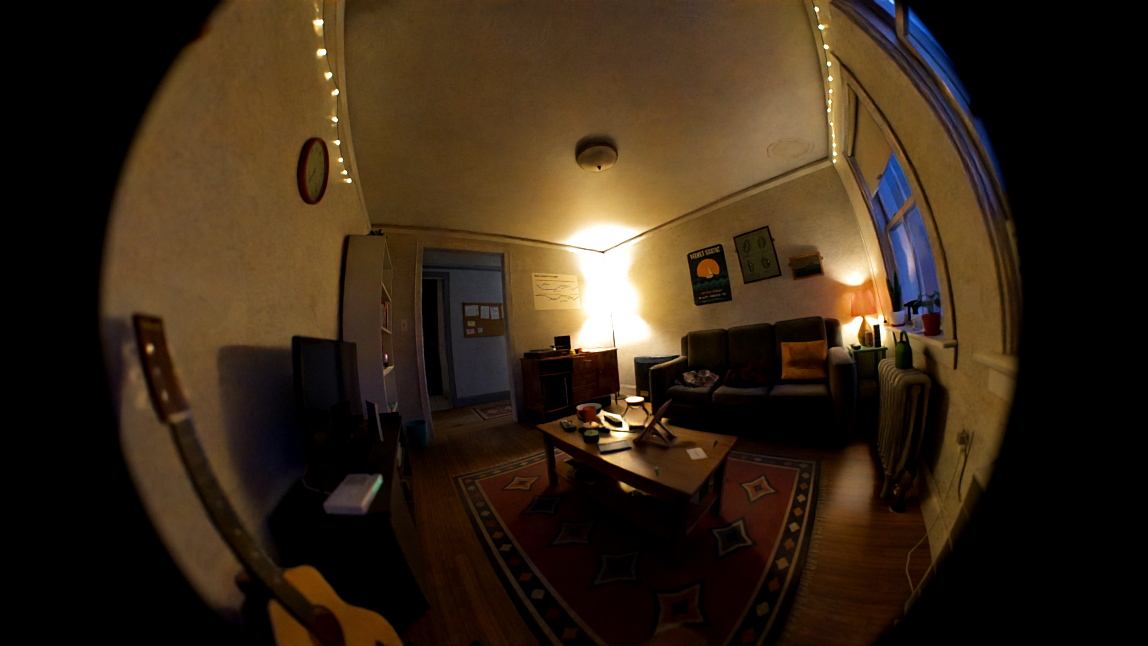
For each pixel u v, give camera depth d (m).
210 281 0.204
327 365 0.602
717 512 0.751
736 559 0.483
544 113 1.148
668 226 2.743
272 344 0.467
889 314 0.729
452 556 0.670
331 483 0.460
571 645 0.300
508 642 0.308
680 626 0.127
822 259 1.361
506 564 0.655
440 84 0.825
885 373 0.538
